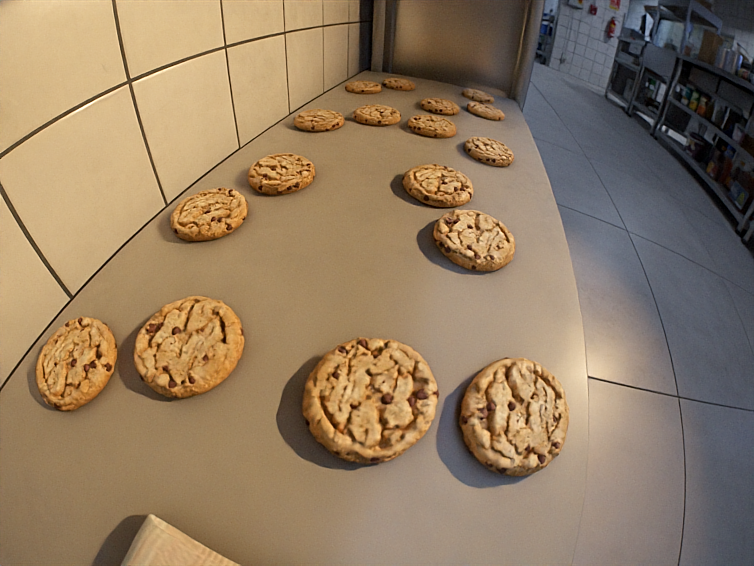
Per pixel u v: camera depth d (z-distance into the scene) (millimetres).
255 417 217
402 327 276
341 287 309
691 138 1263
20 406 189
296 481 184
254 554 144
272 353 258
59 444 175
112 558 120
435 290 306
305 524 161
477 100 791
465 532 150
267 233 366
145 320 276
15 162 202
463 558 137
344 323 280
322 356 256
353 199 414
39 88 198
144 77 324
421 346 262
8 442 159
